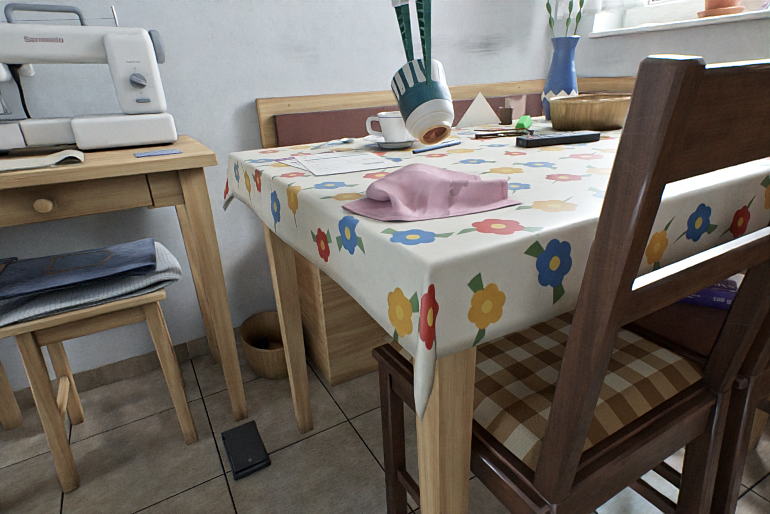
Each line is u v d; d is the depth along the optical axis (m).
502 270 0.424
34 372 1.005
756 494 1.032
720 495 0.780
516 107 1.920
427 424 0.539
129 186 0.992
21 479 1.157
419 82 0.627
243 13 1.362
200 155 1.003
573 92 1.272
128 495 1.093
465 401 0.524
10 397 1.300
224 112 1.416
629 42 1.696
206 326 1.509
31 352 0.992
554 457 0.483
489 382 0.645
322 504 1.041
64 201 0.944
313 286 1.349
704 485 0.717
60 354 1.238
